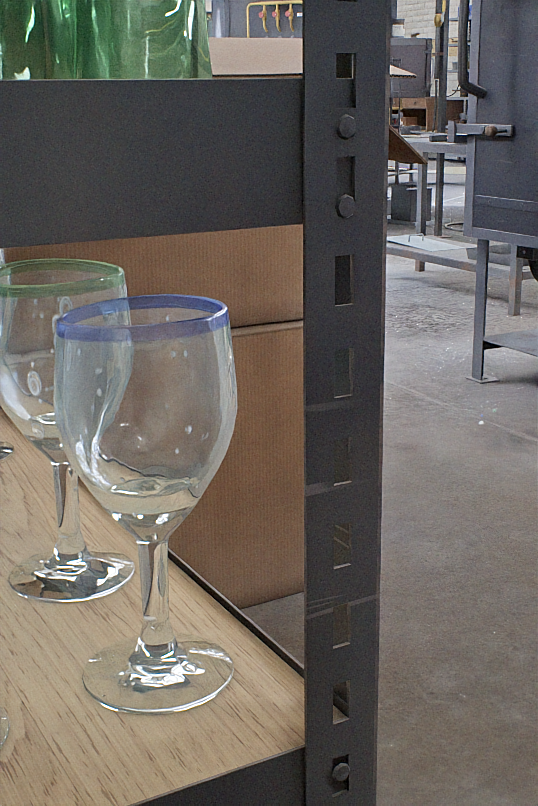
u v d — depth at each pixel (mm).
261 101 388
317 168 403
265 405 2016
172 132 374
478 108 3420
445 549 2367
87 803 443
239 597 2092
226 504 2025
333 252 416
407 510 2589
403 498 2666
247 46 1761
